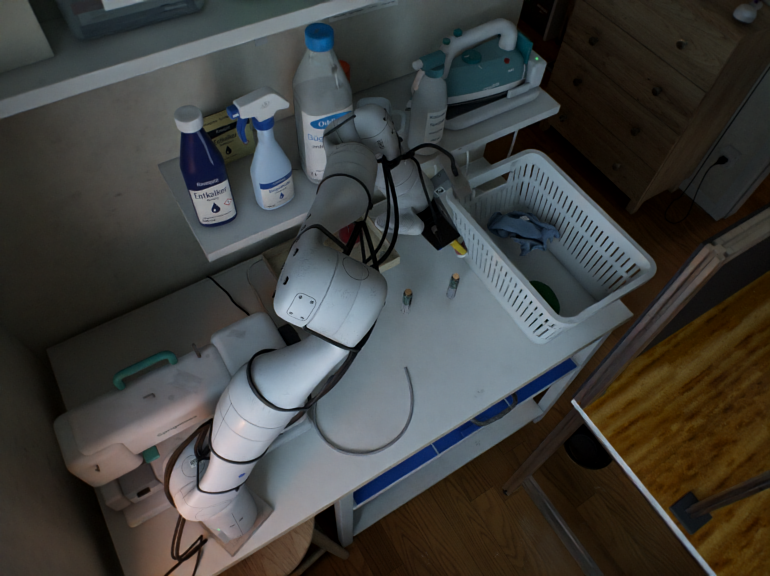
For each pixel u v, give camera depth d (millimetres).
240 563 1344
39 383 1240
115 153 1032
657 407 1248
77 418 903
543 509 1672
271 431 711
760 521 1126
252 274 1414
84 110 939
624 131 2396
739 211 2653
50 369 1376
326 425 1217
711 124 2270
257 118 890
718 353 1329
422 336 1345
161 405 923
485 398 1269
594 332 1376
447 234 979
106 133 992
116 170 1060
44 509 931
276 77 1100
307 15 743
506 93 1224
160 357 928
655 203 2651
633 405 1247
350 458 1182
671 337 1346
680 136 2188
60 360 1263
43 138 936
